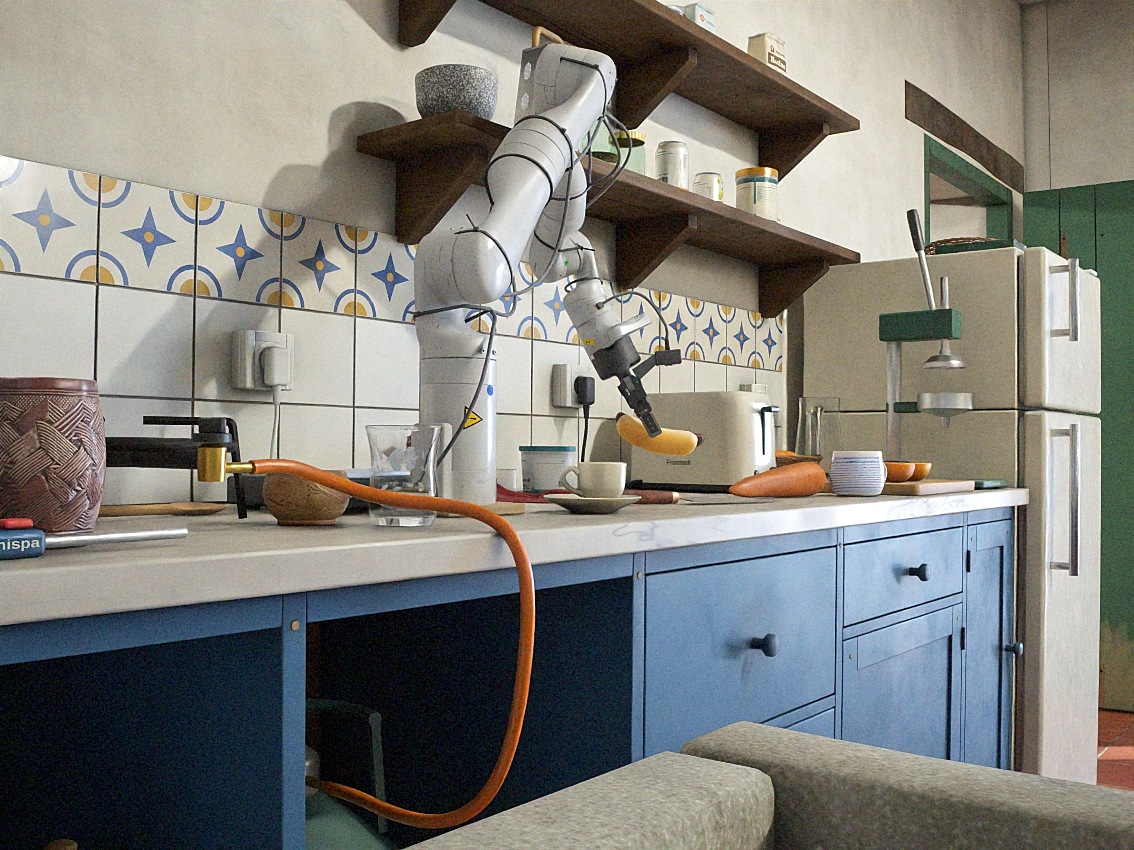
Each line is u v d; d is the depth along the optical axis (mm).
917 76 3534
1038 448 2387
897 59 3399
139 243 1383
